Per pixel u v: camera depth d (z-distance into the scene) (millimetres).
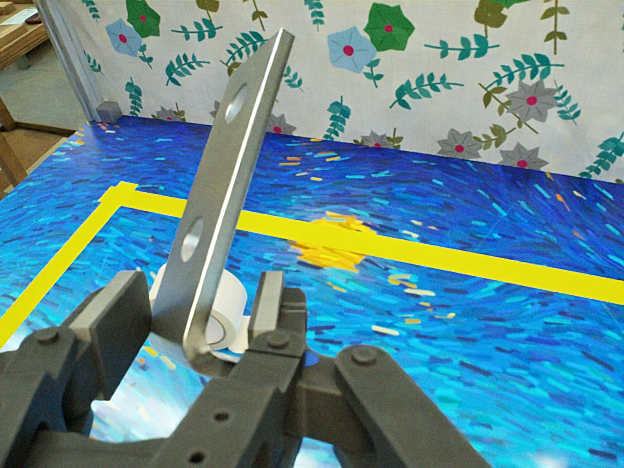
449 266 506
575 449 362
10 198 668
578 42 471
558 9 456
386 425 78
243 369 93
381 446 78
